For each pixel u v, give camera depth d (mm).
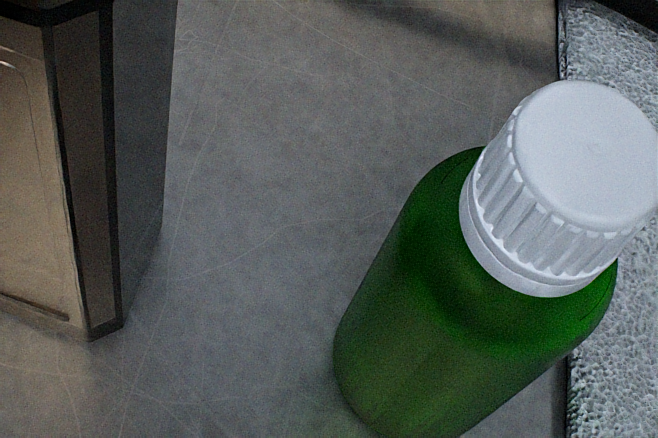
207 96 207
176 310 187
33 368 177
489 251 124
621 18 230
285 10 220
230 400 181
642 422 186
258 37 216
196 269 191
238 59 212
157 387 180
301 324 190
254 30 216
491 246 123
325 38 219
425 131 213
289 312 190
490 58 224
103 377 179
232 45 214
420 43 222
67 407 175
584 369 189
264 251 195
